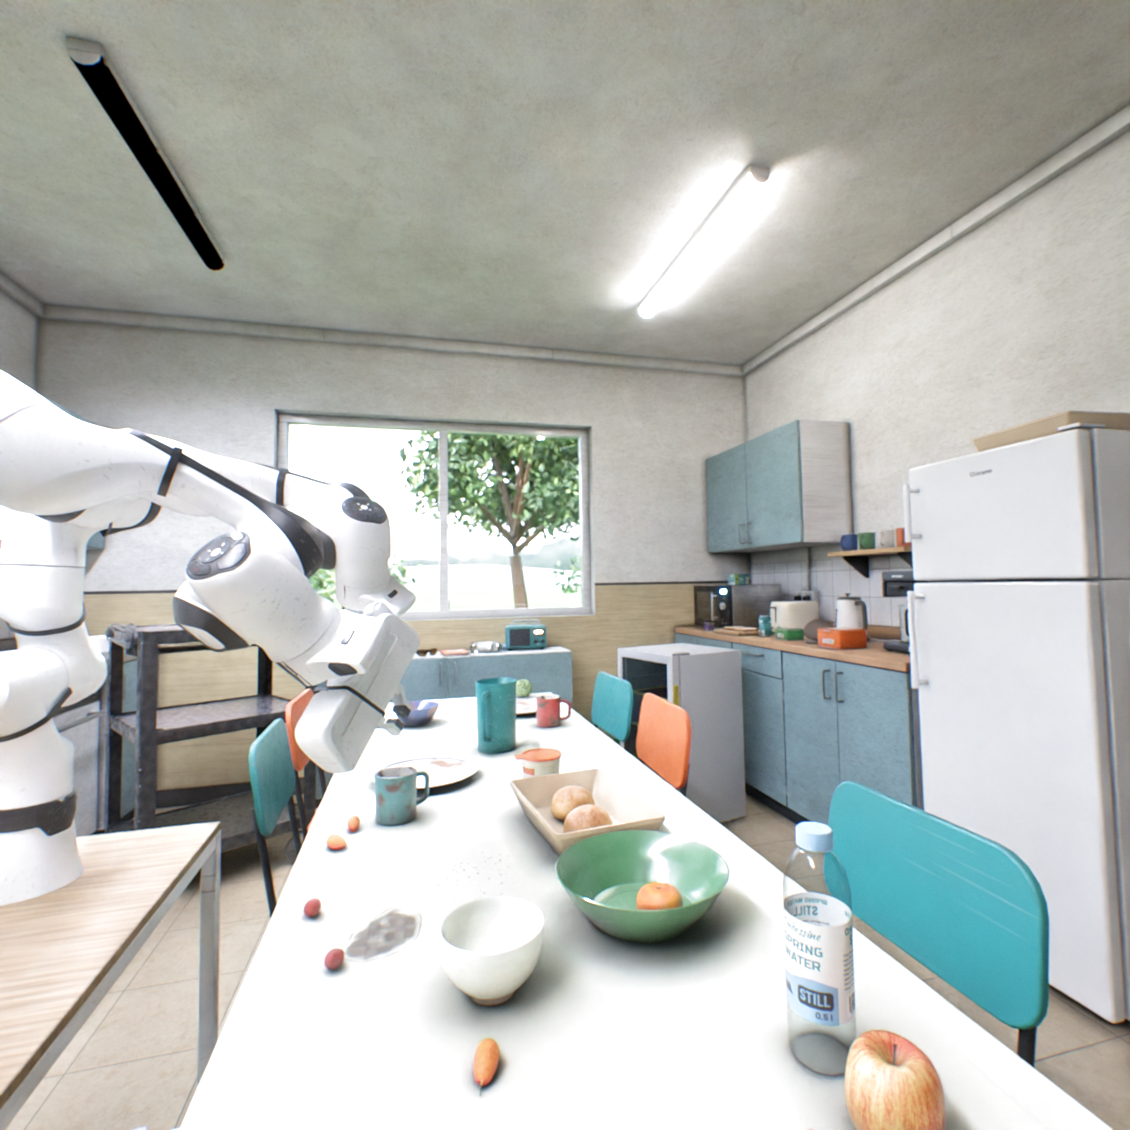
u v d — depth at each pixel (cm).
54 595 100.6
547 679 369.7
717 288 330.5
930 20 173.8
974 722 197.6
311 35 175.2
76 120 205.2
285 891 93.1
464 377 399.4
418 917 85.2
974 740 197.7
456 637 388.8
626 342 402.4
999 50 184.1
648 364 429.7
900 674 228.5
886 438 318.4
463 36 176.3
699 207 258.7
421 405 391.1
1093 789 163.0
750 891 90.7
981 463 195.0
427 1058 59.7
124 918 89.7
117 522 104.9
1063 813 170.6
